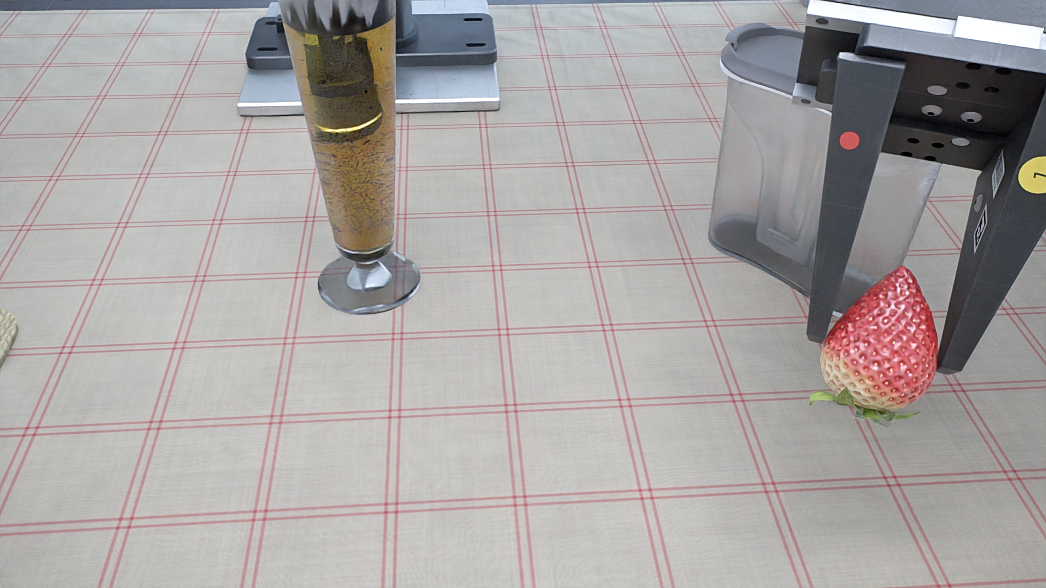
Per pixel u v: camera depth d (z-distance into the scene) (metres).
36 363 0.458
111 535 0.381
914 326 0.305
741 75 0.463
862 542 0.384
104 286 0.506
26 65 0.711
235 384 0.449
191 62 0.721
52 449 0.416
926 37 0.268
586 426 0.432
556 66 0.727
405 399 0.443
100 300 0.497
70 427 0.426
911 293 0.308
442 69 0.696
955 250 0.545
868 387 0.308
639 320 0.491
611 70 0.723
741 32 0.483
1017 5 0.269
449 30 0.726
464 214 0.565
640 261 0.531
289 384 0.450
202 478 0.404
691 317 0.494
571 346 0.474
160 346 0.469
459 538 0.382
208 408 0.437
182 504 0.393
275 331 0.480
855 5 0.279
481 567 0.372
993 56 0.262
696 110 0.674
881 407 0.312
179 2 0.819
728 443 0.425
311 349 0.469
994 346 0.480
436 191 0.585
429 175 0.599
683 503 0.398
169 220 0.555
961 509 0.398
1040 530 0.391
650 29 0.784
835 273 0.308
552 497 0.399
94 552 0.374
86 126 0.641
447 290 0.508
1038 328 0.492
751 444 0.425
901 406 0.315
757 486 0.406
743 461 0.417
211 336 0.476
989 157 0.316
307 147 0.624
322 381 0.452
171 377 0.452
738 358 0.469
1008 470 0.416
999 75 0.266
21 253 0.527
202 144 0.625
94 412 0.434
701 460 0.417
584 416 0.437
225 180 0.591
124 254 0.528
